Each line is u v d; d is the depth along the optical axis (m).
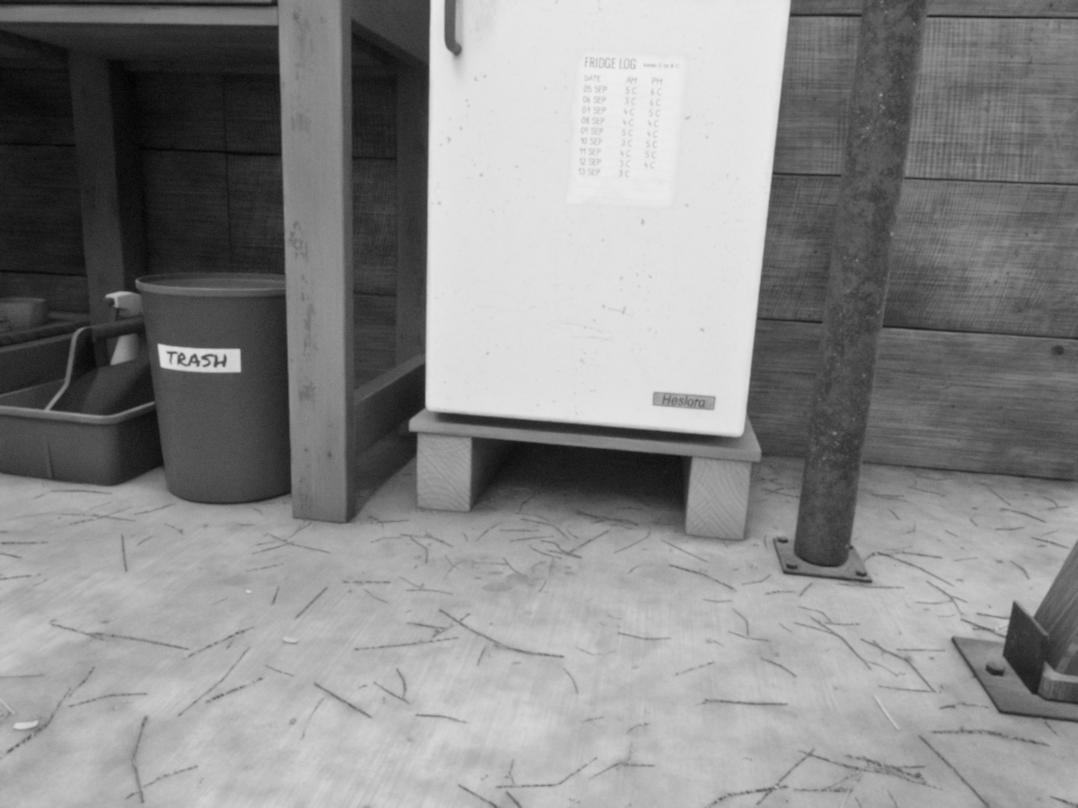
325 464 1.220
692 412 1.181
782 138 1.559
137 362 1.545
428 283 1.201
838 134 1.542
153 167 1.771
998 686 0.871
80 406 1.409
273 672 0.846
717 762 0.739
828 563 1.146
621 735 0.770
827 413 1.106
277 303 1.244
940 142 1.517
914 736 0.789
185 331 1.209
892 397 1.636
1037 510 1.443
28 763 0.697
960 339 1.591
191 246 1.799
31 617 0.932
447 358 1.221
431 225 1.179
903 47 0.986
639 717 0.799
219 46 1.416
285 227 1.147
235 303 1.205
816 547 1.146
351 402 1.217
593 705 0.815
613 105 1.102
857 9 1.491
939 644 0.965
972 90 1.490
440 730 0.765
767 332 1.646
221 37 1.333
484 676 0.856
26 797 0.658
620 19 1.077
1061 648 0.849
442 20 1.112
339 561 1.112
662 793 0.696
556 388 1.205
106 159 1.683
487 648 0.911
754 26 1.053
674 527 1.287
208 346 1.214
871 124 1.014
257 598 1.000
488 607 1.004
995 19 1.459
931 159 1.526
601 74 1.095
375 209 1.715
